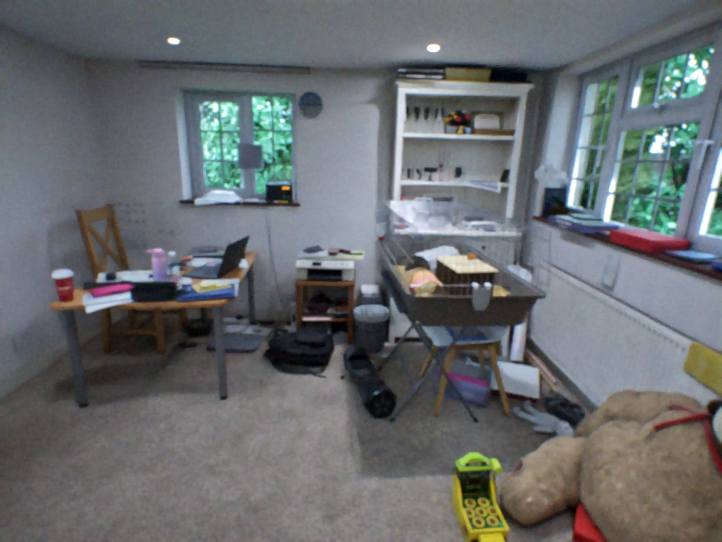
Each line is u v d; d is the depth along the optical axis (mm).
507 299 1751
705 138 1847
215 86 3102
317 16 1972
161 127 3172
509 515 1674
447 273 2110
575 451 1670
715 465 1211
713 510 1207
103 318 2857
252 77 3089
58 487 1754
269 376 2671
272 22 2080
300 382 2610
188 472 1849
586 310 2332
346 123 3186
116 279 2482
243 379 2627
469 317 1784
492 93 2874
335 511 1666
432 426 2215
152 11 1983
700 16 1749
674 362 1697
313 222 3386
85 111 3055
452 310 1757
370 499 1729
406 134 2957
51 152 2727
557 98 2940
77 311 3013
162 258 2261
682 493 1266
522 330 2965
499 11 1844
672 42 2057
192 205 3333
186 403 2358
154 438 2064
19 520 1597
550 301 2762
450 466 1929
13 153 2431
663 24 1919
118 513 1634
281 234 3408
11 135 2416
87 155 3086
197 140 3374
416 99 3121
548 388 2628
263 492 1750
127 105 3127
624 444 1487
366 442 2074
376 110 3165
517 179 3321
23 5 1976
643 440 1437
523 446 2082
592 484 1528
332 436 2112
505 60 2706
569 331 2509
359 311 3137
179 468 1872
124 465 1882
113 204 3319
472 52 2531
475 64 2835
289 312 3574
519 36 2194
